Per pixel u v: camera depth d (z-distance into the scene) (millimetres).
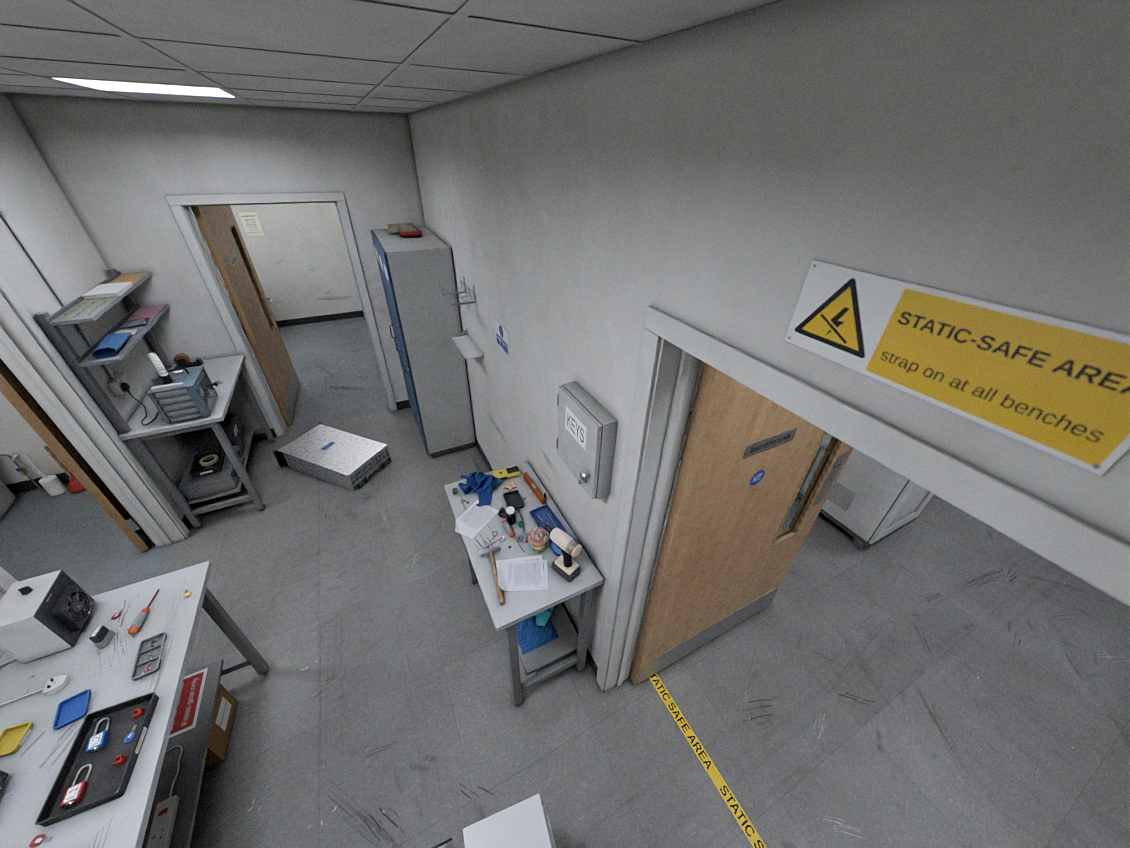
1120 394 410
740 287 789
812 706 2107
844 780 1861
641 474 1289
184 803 1562
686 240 885
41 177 2405
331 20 753
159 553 2798
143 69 1361
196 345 3280
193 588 1675
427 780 1830
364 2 643
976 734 2020
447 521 3088
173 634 1519
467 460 3689
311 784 1811
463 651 2299
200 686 1896
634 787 1825
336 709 2052
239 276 3555
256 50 1010
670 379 1122
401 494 3315
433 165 2794
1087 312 418
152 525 2743
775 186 680
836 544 2984
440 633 2381
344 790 1796
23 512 3075
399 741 1947
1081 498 452
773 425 1414
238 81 1594
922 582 2733
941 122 482
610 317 1233
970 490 529
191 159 2752
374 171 3235
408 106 2487
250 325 3537
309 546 2872
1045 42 402
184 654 1461
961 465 531
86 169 2568
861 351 618
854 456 2782
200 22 787
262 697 2089
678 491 1393
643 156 943
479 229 2200
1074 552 457
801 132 624
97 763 1200
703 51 741
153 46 1008
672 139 854
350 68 1244
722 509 1565
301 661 2237
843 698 2141
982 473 516
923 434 573
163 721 1292
